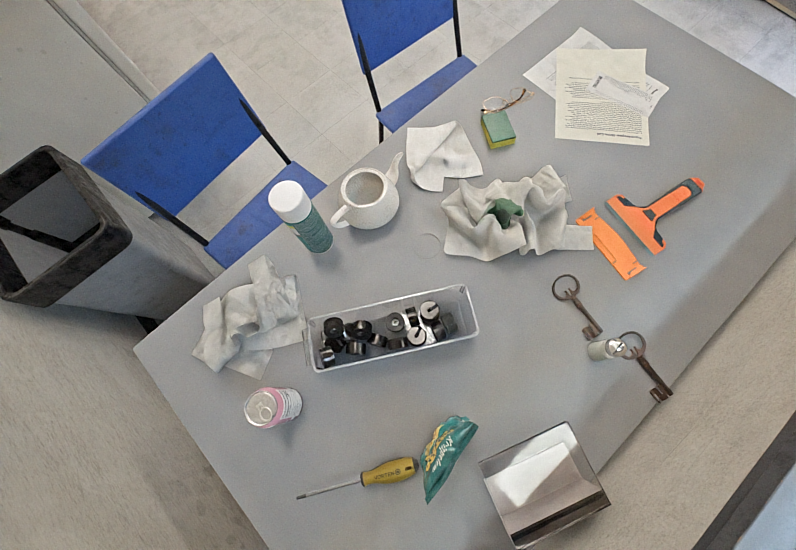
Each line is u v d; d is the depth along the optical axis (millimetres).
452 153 775
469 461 607
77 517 666
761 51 1741
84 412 857
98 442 826
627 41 854
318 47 1876
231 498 1049
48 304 932
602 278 688
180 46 1925
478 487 594
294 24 1933
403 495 596
